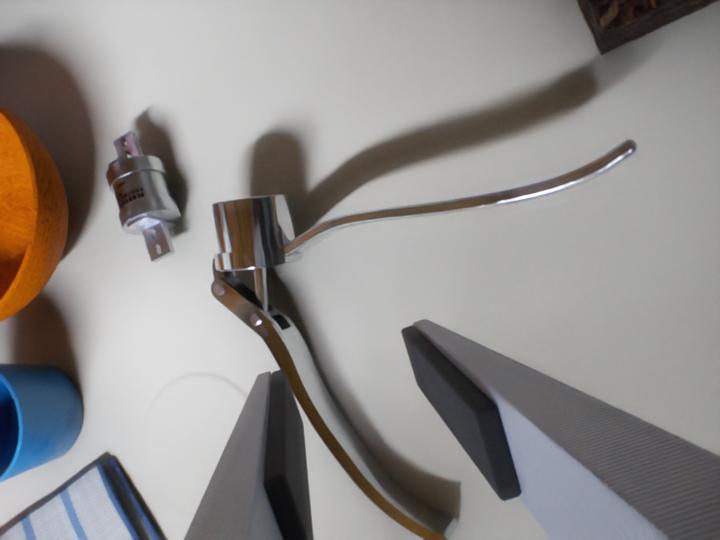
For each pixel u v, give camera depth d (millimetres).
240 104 290
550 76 240
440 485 254
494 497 246
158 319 306
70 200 328
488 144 248
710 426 219
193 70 300
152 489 307
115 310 316
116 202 317
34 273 277
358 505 267
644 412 227
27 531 326
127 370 313
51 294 332
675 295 224
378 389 264
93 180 322
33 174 267
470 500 250
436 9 257
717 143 219
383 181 264
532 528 241
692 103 222
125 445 313
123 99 315
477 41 250
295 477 55
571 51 237
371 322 265
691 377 221
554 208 239
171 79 305
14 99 343
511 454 50
